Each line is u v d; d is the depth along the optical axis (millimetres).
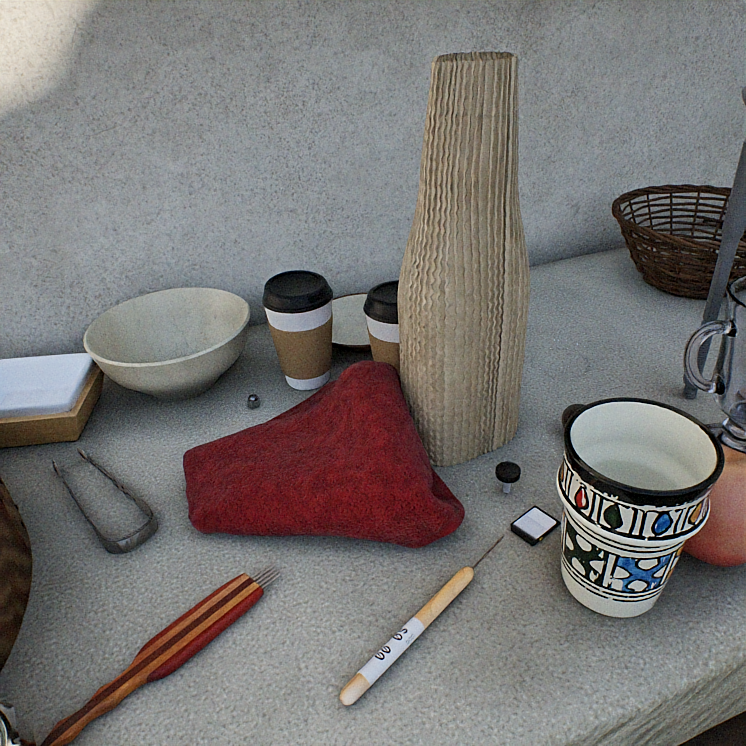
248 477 459
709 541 382
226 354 578
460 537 448
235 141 651
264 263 731
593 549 358
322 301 562
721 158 901
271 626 394
